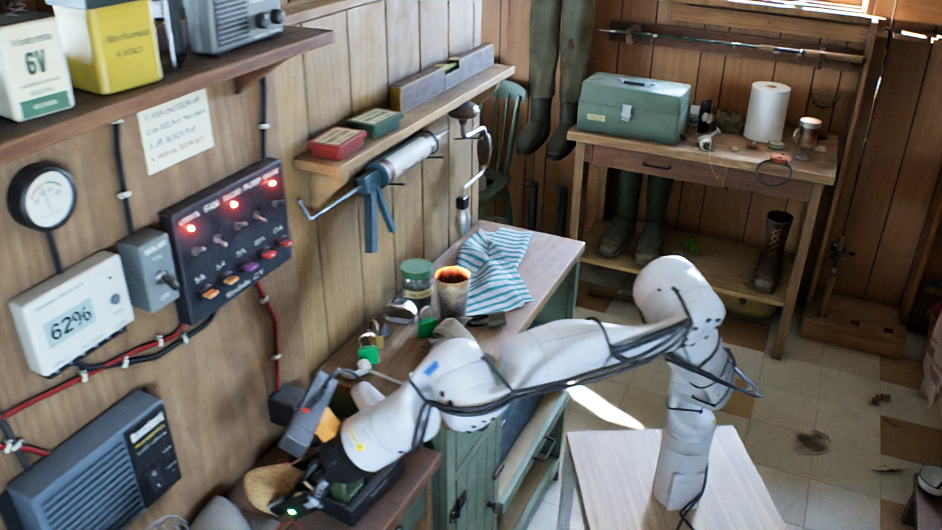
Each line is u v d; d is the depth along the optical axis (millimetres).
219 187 1084
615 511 1428
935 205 2832
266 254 1178
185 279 1045
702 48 3046
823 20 2805
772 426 2624
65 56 800
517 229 2065
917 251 3021
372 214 1474
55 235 866
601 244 3180
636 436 1618
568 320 905
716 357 1113
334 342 1551
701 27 3035
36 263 849
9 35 674
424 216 1810
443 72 1630
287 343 1362
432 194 1824
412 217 1756
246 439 1306
